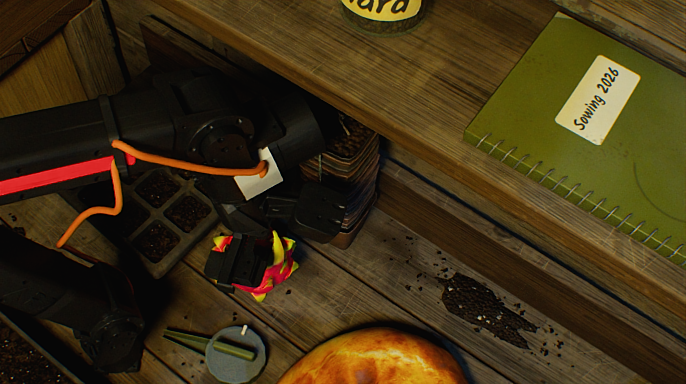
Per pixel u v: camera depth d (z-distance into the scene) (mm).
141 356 842
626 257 449
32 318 869
